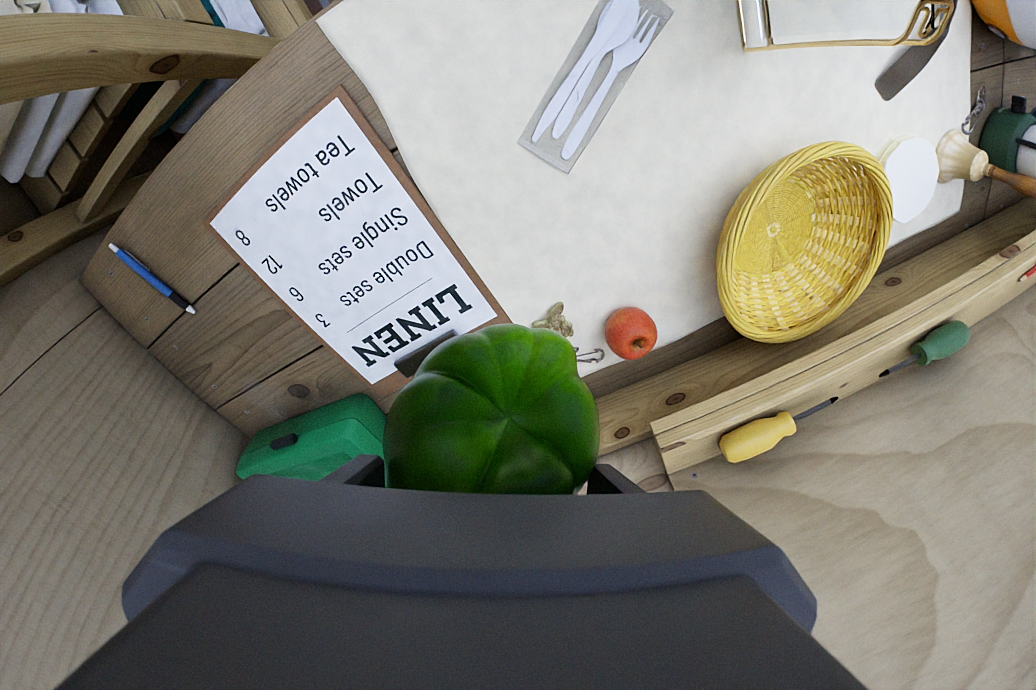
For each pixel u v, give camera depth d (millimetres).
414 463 97
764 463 361
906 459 279
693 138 325
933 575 200
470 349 105
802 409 361
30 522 195
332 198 327
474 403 106
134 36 160
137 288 351
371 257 370
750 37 264
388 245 364
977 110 277
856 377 340
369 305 405
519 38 263
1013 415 230
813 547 277
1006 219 362
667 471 401
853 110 303
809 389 312
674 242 396
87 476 279
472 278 398
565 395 109
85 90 205
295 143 290
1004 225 359
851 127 315
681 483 392
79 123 235
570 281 416
